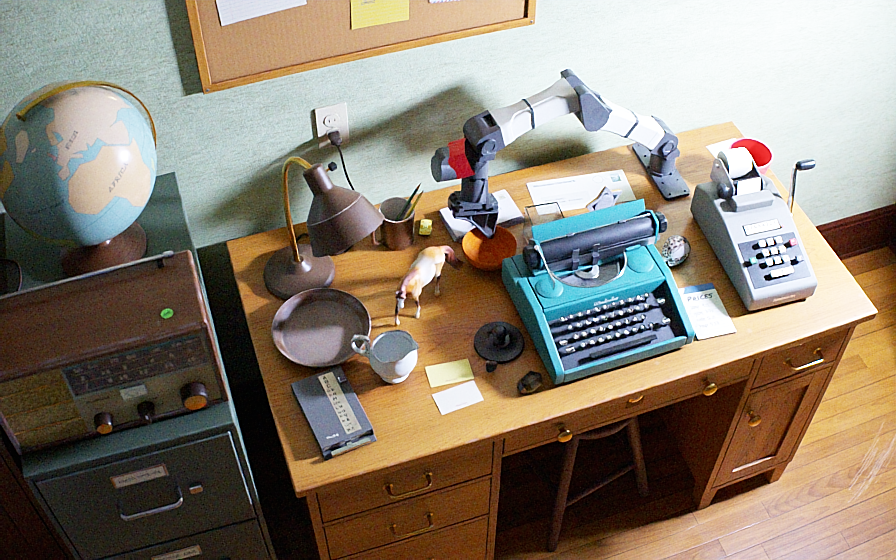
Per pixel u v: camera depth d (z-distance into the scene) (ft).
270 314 7.163
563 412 6.618
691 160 8.216
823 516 8.790
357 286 7.333
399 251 7.556
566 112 7.087
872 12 8.285
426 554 7.630
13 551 7.359
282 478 9.116
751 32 7.997
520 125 7.008
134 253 6.402
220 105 6.838
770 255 7.151
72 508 5.717
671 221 7.757
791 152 9.302
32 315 5.228
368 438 6.423
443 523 7.347
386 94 7.259
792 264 7.136
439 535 7.467
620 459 9.239
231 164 7.239
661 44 7.778
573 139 8.222
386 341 6.806
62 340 5.118
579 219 7.108
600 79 7.839
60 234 5.663
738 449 8.185
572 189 7.982
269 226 7.800
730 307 7.192
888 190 10.341
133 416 5.530
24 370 4.988
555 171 8.122
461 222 7.670
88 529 5.924
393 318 7.139
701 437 8.382
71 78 6.270
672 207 7.857
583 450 9.308
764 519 8.792
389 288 7.320
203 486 5.981
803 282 7.090
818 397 8.026
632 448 8.435
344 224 6.251
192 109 6.781
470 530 7.574
